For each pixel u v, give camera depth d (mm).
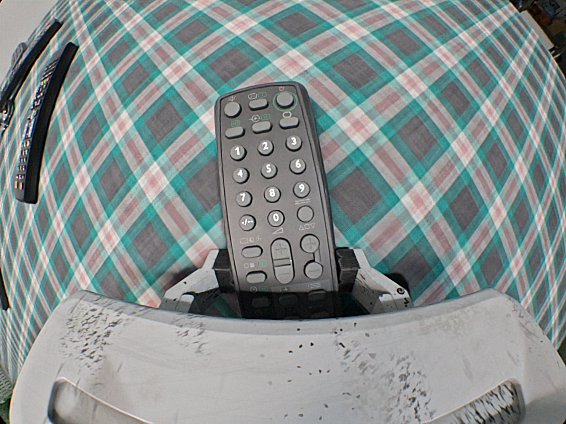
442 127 112
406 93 114
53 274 125
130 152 121
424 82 113
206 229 118
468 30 110
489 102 110
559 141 103
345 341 51
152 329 51
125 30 124
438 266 112
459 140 112
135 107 121
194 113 119
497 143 110
